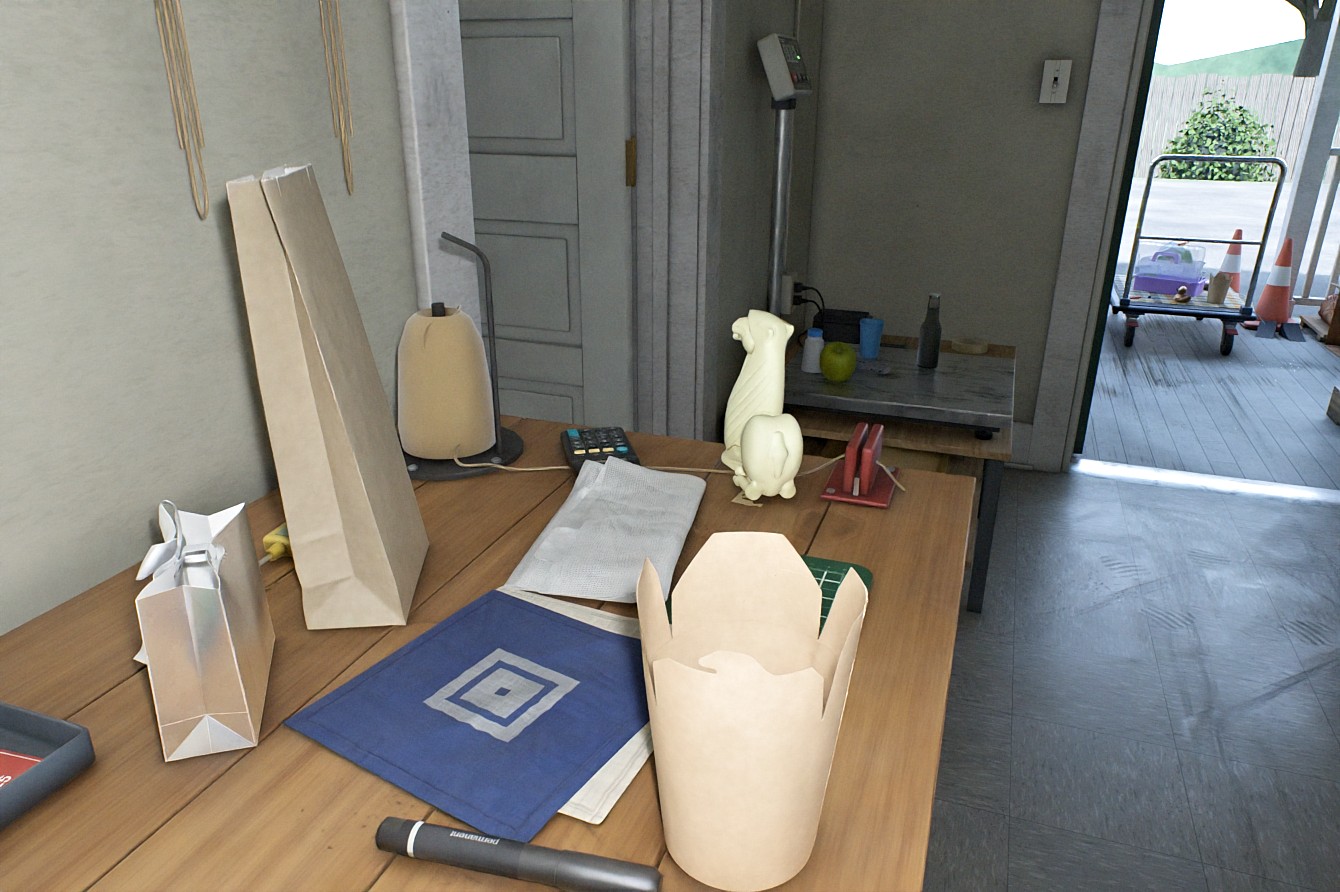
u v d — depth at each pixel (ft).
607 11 6.024
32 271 2.081
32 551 2.168
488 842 1.403
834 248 10.197
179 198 2.423
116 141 2.233
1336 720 6.209
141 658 1.599
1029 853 5.115
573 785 1.577
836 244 10.175
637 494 2.652
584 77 6.227
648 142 6.393
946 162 9.506
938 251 9.835
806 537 2.476
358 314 2.157
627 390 6.957
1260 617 7.414
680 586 1.468
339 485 1.981
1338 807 5.456
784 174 7.624
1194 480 9.911
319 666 1.915
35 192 2.064
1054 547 8.525
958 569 2.314
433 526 2.525
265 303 1.806
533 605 2.122
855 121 9.669
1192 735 6.056
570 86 6.322
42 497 2.174
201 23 2.416
